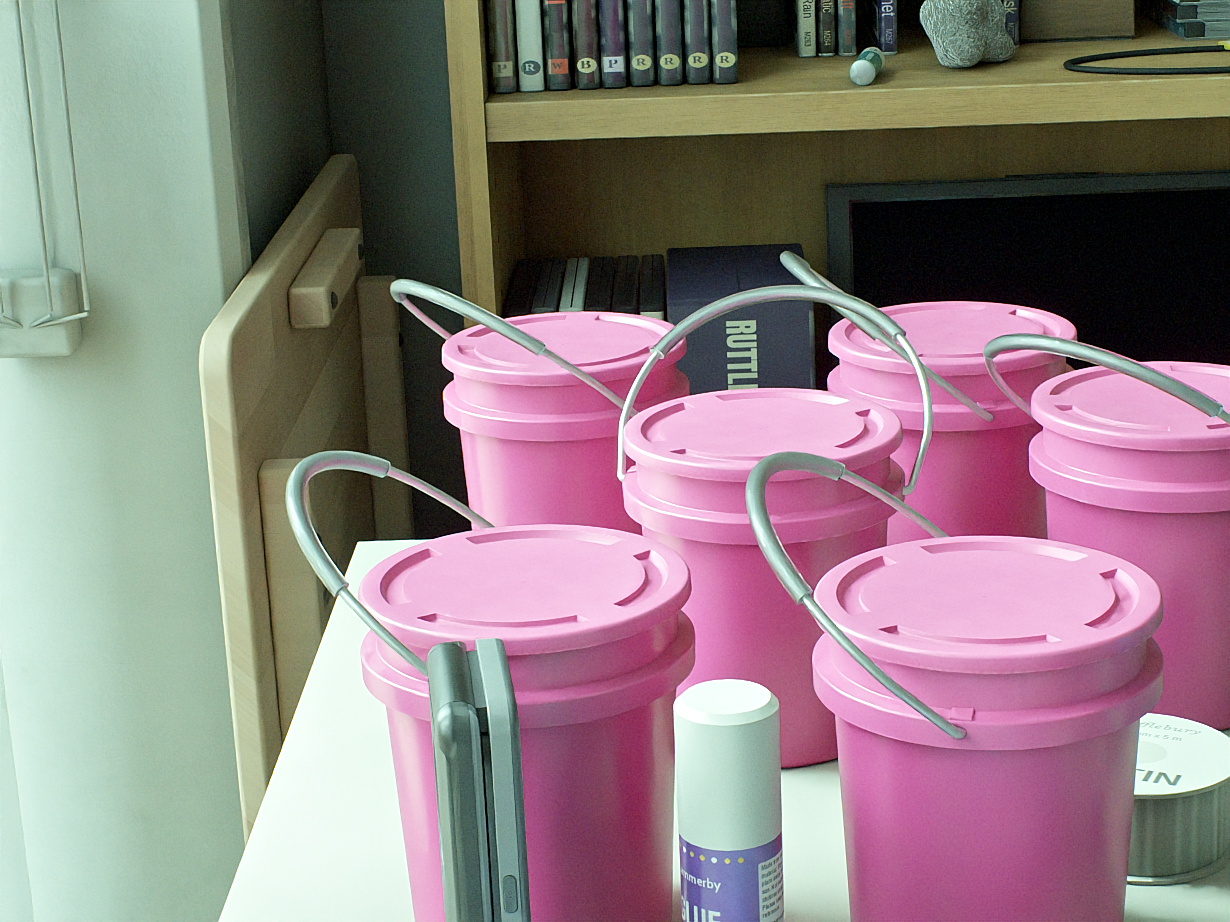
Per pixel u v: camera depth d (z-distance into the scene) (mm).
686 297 1416
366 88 1650
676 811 757
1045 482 789
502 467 879
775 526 747
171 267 1212
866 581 646
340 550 1424
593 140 1633
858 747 627
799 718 776
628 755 643
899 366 853
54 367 1228
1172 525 767
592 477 873
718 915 588
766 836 584
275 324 1228
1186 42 1460
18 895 1187
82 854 1308
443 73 1646
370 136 1660
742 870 584
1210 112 1338
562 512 877
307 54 1566
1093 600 626
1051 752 606
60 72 1151
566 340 903
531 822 638
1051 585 638
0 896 1192
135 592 1263
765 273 1465
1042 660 592
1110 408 788
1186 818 694
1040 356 854
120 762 1291
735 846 582
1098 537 780
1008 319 902
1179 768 704
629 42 1378
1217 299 1614
